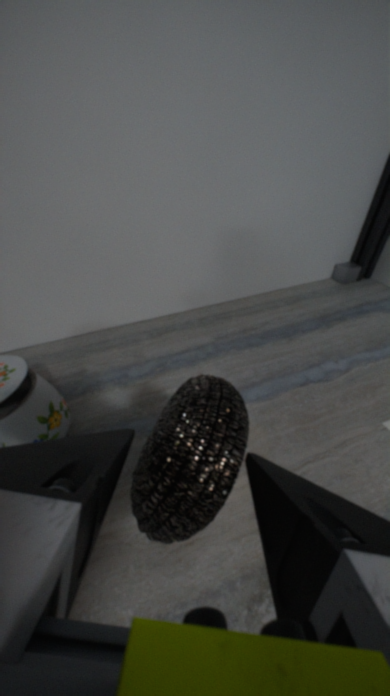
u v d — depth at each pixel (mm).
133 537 224
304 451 273
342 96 356
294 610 60
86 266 396
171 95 301
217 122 331
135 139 316
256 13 280
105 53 265
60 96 274
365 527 64
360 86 355
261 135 356
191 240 421
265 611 184
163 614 186
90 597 196
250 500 240
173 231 403
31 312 415
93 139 304
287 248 491
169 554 213
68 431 312
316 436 285
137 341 444
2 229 333
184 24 269
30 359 426
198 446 86
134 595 195
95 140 305
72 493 51
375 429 287
